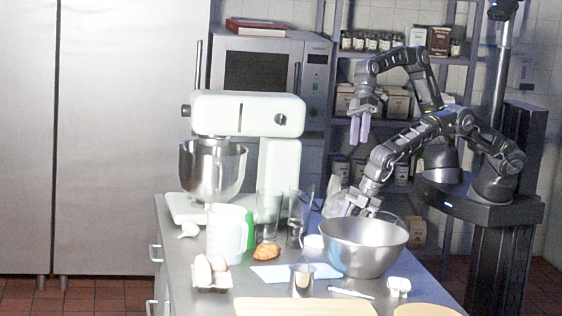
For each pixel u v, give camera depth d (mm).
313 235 2786
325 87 4545
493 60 5297
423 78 3310
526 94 5393
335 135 5232
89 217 4319
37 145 4183
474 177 3459
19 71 4082
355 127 3029
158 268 3059
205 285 2290
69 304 4334
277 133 2866
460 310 2347
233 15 4941
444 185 3295
